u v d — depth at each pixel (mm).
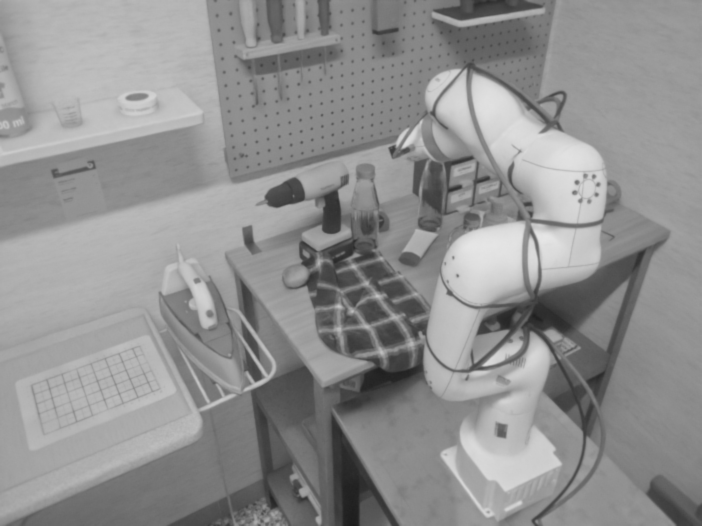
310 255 1278
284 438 1455
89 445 979
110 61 1043
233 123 1194
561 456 994
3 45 882
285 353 1626
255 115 1209
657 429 1645
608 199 1435
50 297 1203
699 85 1270
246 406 1652
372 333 1097
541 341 814
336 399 1114
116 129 959
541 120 1673
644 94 1384
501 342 707
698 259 1390
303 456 1413
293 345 1117
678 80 1305
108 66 1046
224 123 1184
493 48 1439
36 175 1074
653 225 1432
